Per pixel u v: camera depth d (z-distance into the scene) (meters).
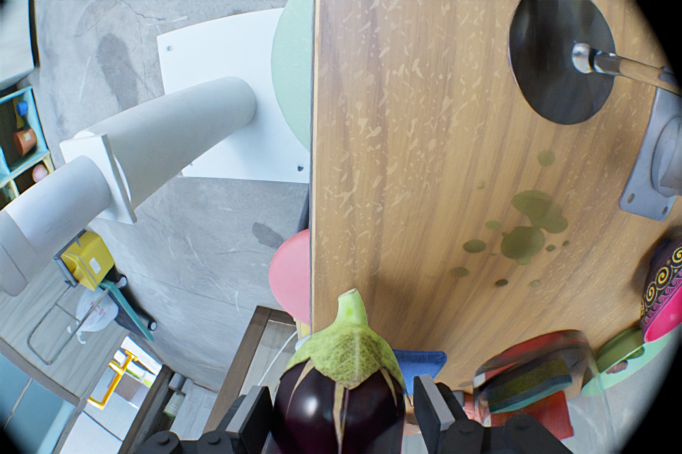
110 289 1.308
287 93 0.272
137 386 3.018
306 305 0.473
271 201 0.858
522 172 0.111
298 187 0.808
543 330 0.176
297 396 0.094
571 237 0.122
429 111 0.108
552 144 0.098
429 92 0.103
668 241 0.089
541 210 0.119
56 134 0.896
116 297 1.352
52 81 0.719
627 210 0.095
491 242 0.138
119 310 1.483
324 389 0.093
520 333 0.183
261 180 0.820
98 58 0.644
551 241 0.127
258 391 0.100
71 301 1.362
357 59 0.102
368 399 0.089
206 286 1.247
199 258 1.124
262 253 1.008
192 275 1.221
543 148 0.101
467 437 0.054
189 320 1.564
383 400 0.091
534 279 0.147
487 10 0.074
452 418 0.066
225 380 0.896
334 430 0.081
